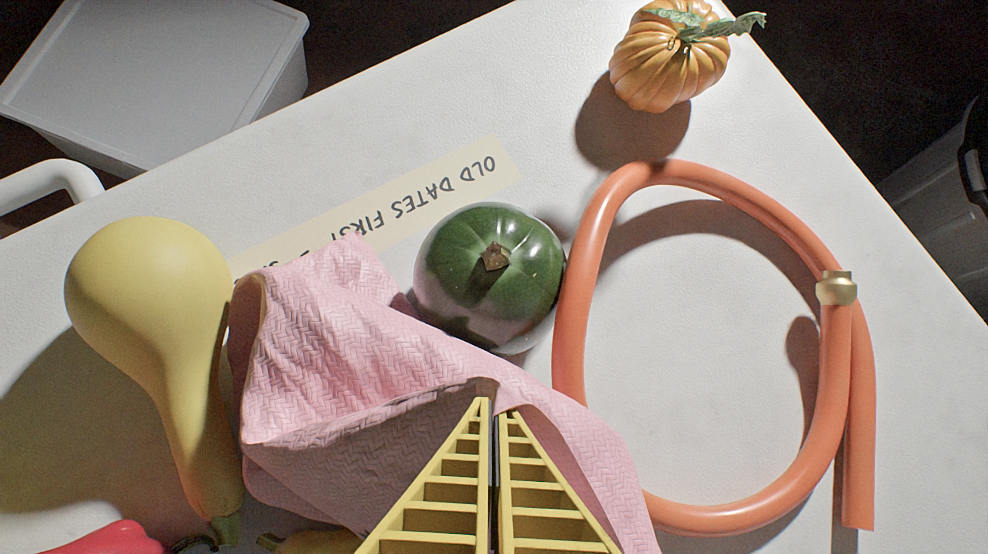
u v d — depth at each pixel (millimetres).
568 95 463
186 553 348
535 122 453
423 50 460
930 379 433
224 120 1128
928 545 400
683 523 365
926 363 436
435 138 439
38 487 348
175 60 1150
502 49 467
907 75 1602
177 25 1171
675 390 409
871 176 1500
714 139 467
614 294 422
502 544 133
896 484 409
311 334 307
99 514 348
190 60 1154
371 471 246
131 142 1095
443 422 225
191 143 1108
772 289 438
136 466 357
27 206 1236
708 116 473
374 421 241
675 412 404
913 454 416
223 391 374
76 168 424
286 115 431
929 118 1571
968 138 1028
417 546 133
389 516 139
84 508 348
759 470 400
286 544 335
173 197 404
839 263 450
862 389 407
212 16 1185
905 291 450
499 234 340
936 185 1114
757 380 417
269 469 279
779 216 436
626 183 377
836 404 399
